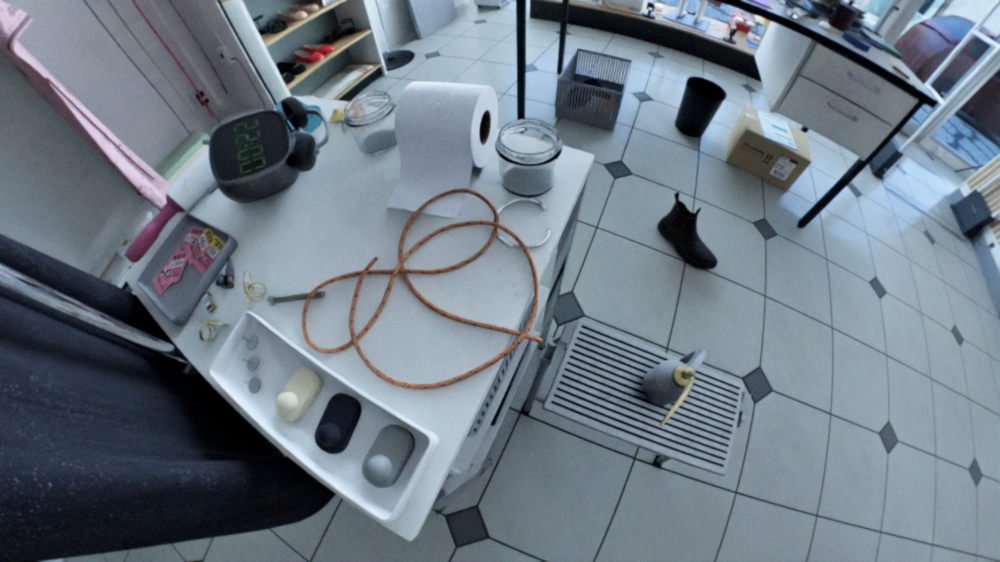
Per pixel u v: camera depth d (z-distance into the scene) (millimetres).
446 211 344
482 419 584
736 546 747
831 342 1034
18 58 331
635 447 929
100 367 193
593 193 1401
